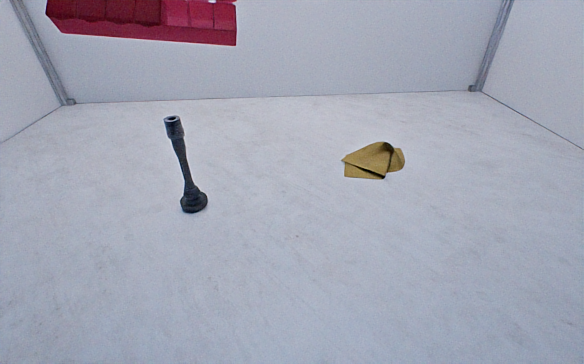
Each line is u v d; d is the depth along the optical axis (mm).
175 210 516
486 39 918
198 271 409
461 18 880
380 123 799
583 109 664
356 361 312
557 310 355
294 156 662
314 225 480
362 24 874
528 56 803
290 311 359
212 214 506
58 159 668
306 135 747
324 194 547
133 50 881
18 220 501
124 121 837
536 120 787
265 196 545
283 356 317
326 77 959
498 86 918
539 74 772
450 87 1001
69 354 322
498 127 768
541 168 607
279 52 907
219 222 490
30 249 447
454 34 904
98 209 522
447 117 825
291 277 399
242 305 366
